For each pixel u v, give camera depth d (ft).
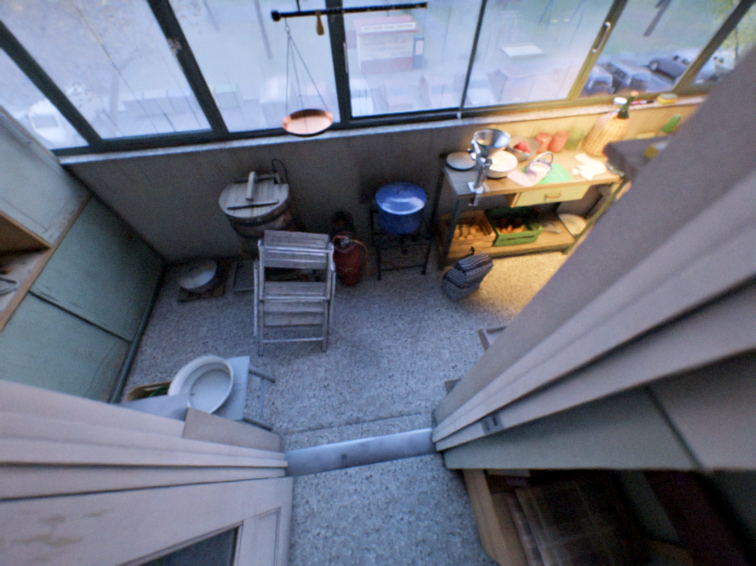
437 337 6.577
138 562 1.846
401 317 6.894
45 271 4.767
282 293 5.844
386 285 7.438
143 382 6.150
